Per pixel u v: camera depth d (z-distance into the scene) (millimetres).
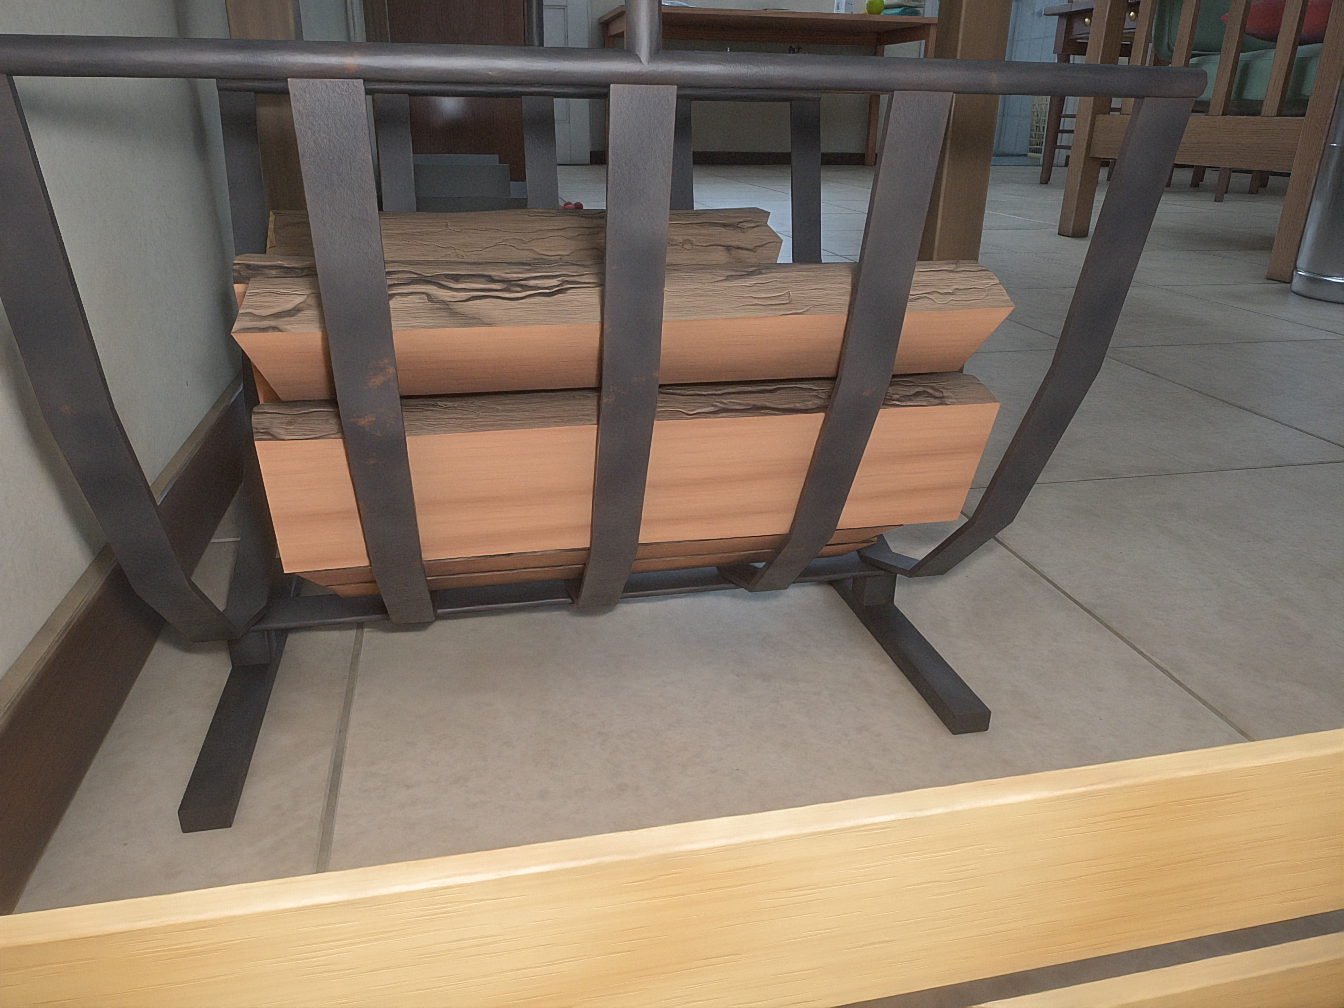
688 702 503
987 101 856
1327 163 1639
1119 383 1122
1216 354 1270
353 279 296
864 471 414
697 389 397
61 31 489
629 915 176
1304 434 951
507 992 177
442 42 2665
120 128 568
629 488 379
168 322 637
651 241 309
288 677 519
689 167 630
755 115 5606
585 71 273
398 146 590
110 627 480
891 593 580
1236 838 205
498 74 269
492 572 473
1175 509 762
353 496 369
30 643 409
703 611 595
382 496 357
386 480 351
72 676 431
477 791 435
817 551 447
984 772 453
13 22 434
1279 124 1847
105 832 406
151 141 626
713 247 566
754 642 561
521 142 2809
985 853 190
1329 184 1631
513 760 456
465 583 505
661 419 373
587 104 5234
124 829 408
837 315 357
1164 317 1502
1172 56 2232
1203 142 2039
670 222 574
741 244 571
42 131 458
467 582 501
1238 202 3683
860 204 3297
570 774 447
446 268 410
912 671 519
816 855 180
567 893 171
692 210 596
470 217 557
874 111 5663
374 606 516
